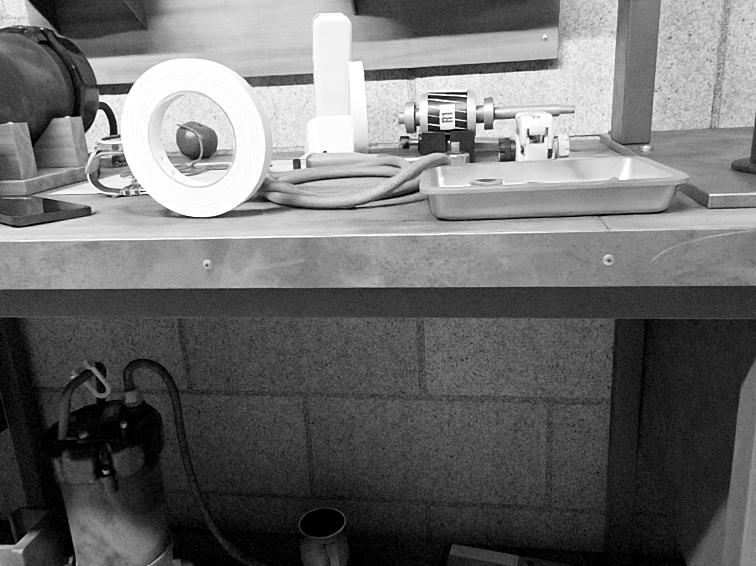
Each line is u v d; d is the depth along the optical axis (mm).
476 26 1000
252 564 1113
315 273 513
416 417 1236
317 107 956
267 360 1246
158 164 582
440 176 628
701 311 511
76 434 929
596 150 899
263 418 1287
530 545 1280
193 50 1075
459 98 839
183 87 555
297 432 1285
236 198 575
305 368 1239
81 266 542
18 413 1293
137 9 1047
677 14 973
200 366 1272
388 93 1068
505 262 487
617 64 861
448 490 1273
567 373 1163
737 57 978
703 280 470
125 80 1107
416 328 1181
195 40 1070
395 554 1255
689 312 513
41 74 841
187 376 1287
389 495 1296
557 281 486
